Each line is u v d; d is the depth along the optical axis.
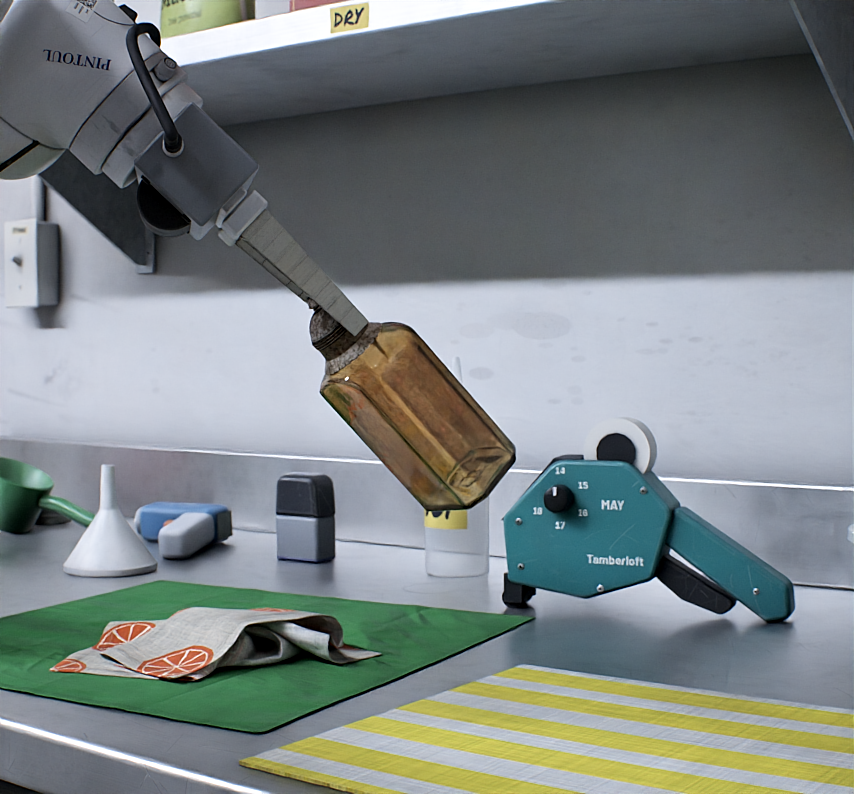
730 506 1.261
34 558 1.410
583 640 1.020
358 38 1.169
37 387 1.883
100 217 1.675
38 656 0.962
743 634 1.028
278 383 1.618
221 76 1.331
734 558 1.073
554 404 1.400
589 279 1.369
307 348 1.589
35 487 1.634
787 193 1.243
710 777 0.683
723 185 1.280
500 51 1.228
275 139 1.605
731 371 1.285
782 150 1.244
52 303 1.837
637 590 1.218
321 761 0.719
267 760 0.721
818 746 0.729
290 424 1.610
